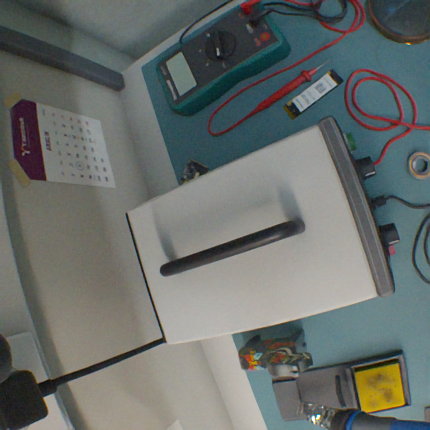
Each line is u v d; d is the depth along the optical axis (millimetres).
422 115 335
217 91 428
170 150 483
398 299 349
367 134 365
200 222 289
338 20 370
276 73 409
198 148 462
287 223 229
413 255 339
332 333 382
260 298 266
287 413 392
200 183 289
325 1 379
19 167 310
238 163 274
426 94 331
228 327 278
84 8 497
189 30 472
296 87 394
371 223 227
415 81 336
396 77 346
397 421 239
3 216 245
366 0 355
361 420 269
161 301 308
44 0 439
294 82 390
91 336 313
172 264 260
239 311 274
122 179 456
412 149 342
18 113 329
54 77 400
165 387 368
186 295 296
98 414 276
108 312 346
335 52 378
